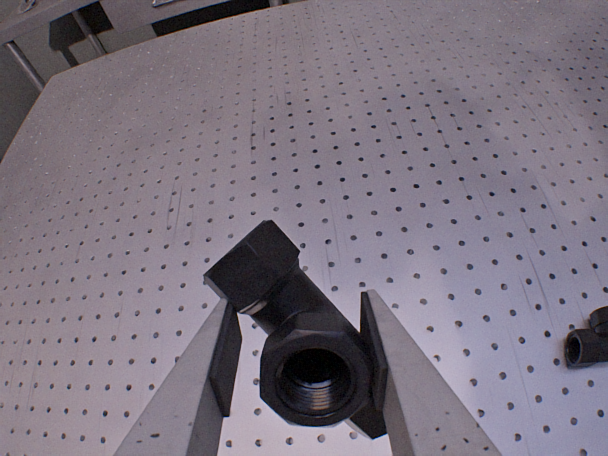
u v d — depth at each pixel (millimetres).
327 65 506
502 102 408
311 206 371
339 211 361
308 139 426
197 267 355
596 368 233
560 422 220
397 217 346
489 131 386
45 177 493
